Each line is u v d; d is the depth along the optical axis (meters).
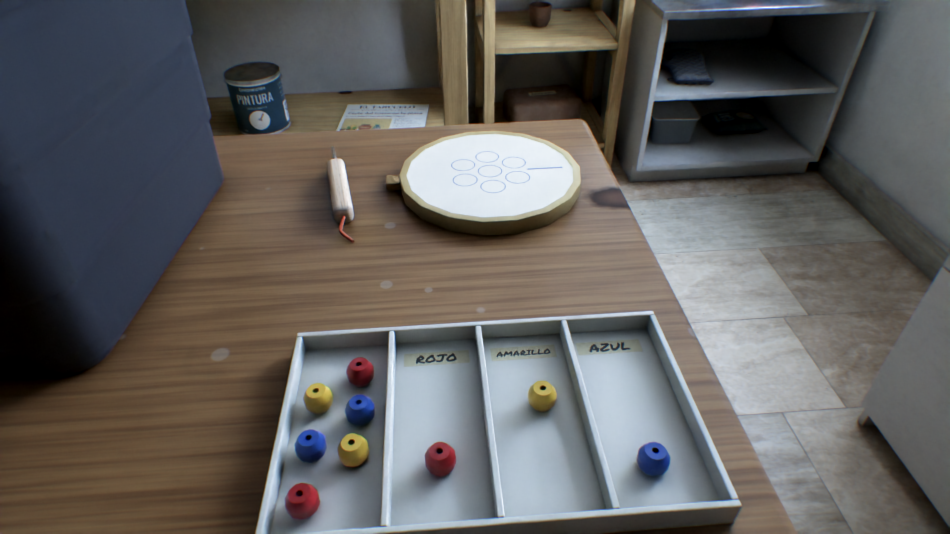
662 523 0.319
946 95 1.633
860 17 1.830
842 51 1.919
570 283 0.483
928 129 1.699
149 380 0.411
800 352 1.502
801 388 1.414
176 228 0.513
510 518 0.310
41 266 0.358
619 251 0.514
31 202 0.343
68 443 0.372
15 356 0.396
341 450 0.343
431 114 2.105
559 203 0.547
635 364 0.409
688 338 0.433
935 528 1.146
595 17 2.129
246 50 2.252
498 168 0.599
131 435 0.376
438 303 0.467
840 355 1.492
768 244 1.852
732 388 1.417
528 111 2.149
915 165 1.752
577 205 0.571
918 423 1.140
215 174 0.586
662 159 2.097
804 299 1.654
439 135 0.690
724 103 2.449
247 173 0.630
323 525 0.324
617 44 1.917
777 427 1.330
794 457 1.271
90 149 0.393
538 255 0.512
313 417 0.379
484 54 1.906
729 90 1.943
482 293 0.475
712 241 1.869
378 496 0.336
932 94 1.679
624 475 0.344
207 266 0.508
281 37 2.232
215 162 0.585
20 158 0.330
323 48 2.267
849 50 1.887
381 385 0.399
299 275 0.497
